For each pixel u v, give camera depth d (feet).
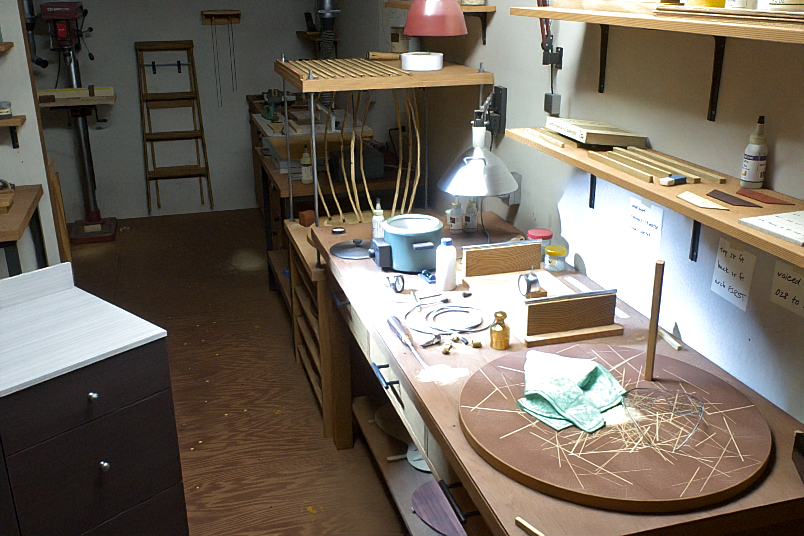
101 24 18.483
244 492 9.382
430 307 7.042
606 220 7.359
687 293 6.289
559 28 7.836
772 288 5.368
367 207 15.495
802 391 5.207
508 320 6.620
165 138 19.745
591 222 7.629
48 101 16.977
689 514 4.318
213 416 11.013
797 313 5.172
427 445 6.088
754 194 5.127
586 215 7.708
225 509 9.085
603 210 7.392
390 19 13.414
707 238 5.980
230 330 13.694
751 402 5.278
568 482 4.463
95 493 6.712
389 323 6.577
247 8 19.256
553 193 8.330
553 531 4.194
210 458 10.051
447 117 11.222
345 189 11.901
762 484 4.567
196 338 13.400
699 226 6.038
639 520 4.274
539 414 5.136
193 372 12.246
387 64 10.433
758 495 4.471
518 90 8.888
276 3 19.403
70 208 19.675
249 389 11.728
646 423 5.070
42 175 11.385
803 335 5.147
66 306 7.377
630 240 7.003
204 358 12.694
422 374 5.859
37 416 6.152
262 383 11.898
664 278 6.568
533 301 6.260
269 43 19.673
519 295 7.135
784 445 4.943
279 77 20.018
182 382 11.946
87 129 18.426
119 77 18.976
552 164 8.283
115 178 19.734
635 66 6.650
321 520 8.889
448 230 9.169
